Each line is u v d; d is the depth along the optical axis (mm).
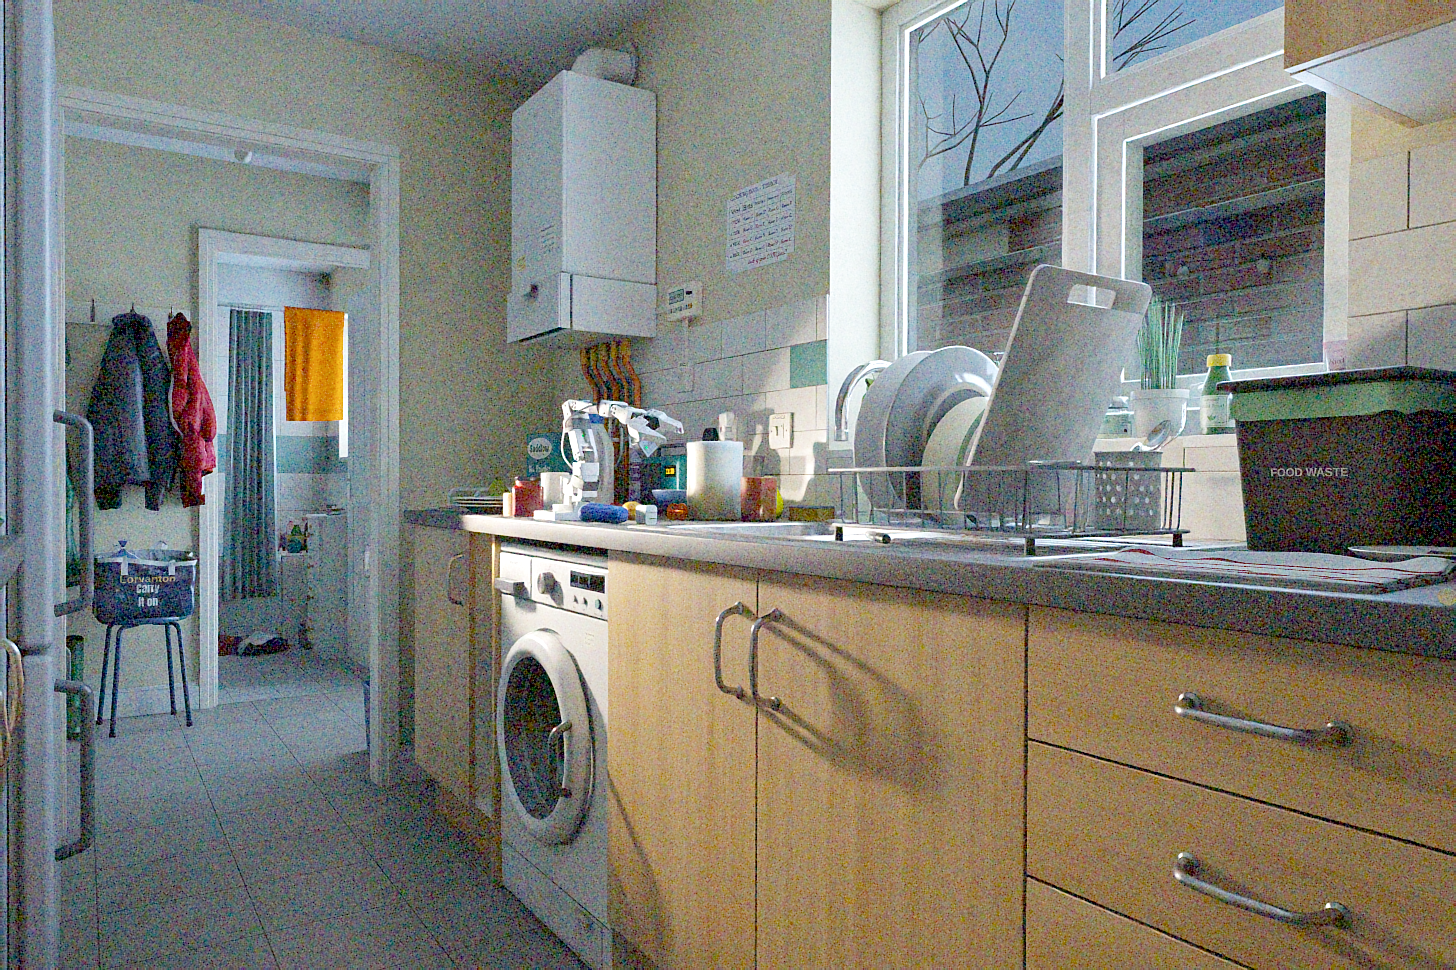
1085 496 1661
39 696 1567
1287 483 1174
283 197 4468
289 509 6615
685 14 2766
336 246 4579
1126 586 912
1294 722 817
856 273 2279
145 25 2839
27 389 1554
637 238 2862
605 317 2808
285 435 6596
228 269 6402
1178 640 903
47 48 1565
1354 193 1309
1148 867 929
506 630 2369
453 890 2404
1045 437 1369
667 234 2854
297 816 2929
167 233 4218
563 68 3356
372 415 3264
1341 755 787
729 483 2207
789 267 2364
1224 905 868
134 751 3622
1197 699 886
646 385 2946
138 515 4172
